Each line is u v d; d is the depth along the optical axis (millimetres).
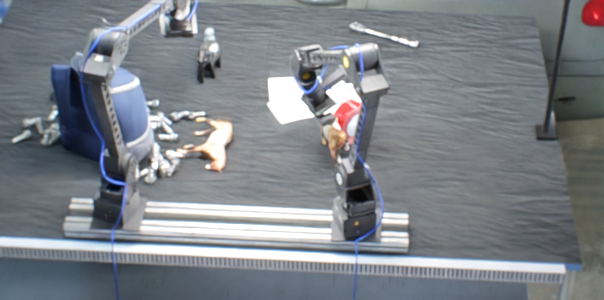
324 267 3243
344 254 3249
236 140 3646
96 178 3482
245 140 3647
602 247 4620
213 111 3766
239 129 3692
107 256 3256
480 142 3667
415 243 3286
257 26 4184
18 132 3653
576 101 4648
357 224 3217
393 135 3686
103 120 3081
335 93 3759
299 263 3235
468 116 3776
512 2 4406
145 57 4008
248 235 3240
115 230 3237
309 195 3442
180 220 3323
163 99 3813
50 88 3848
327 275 4138
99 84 2969
